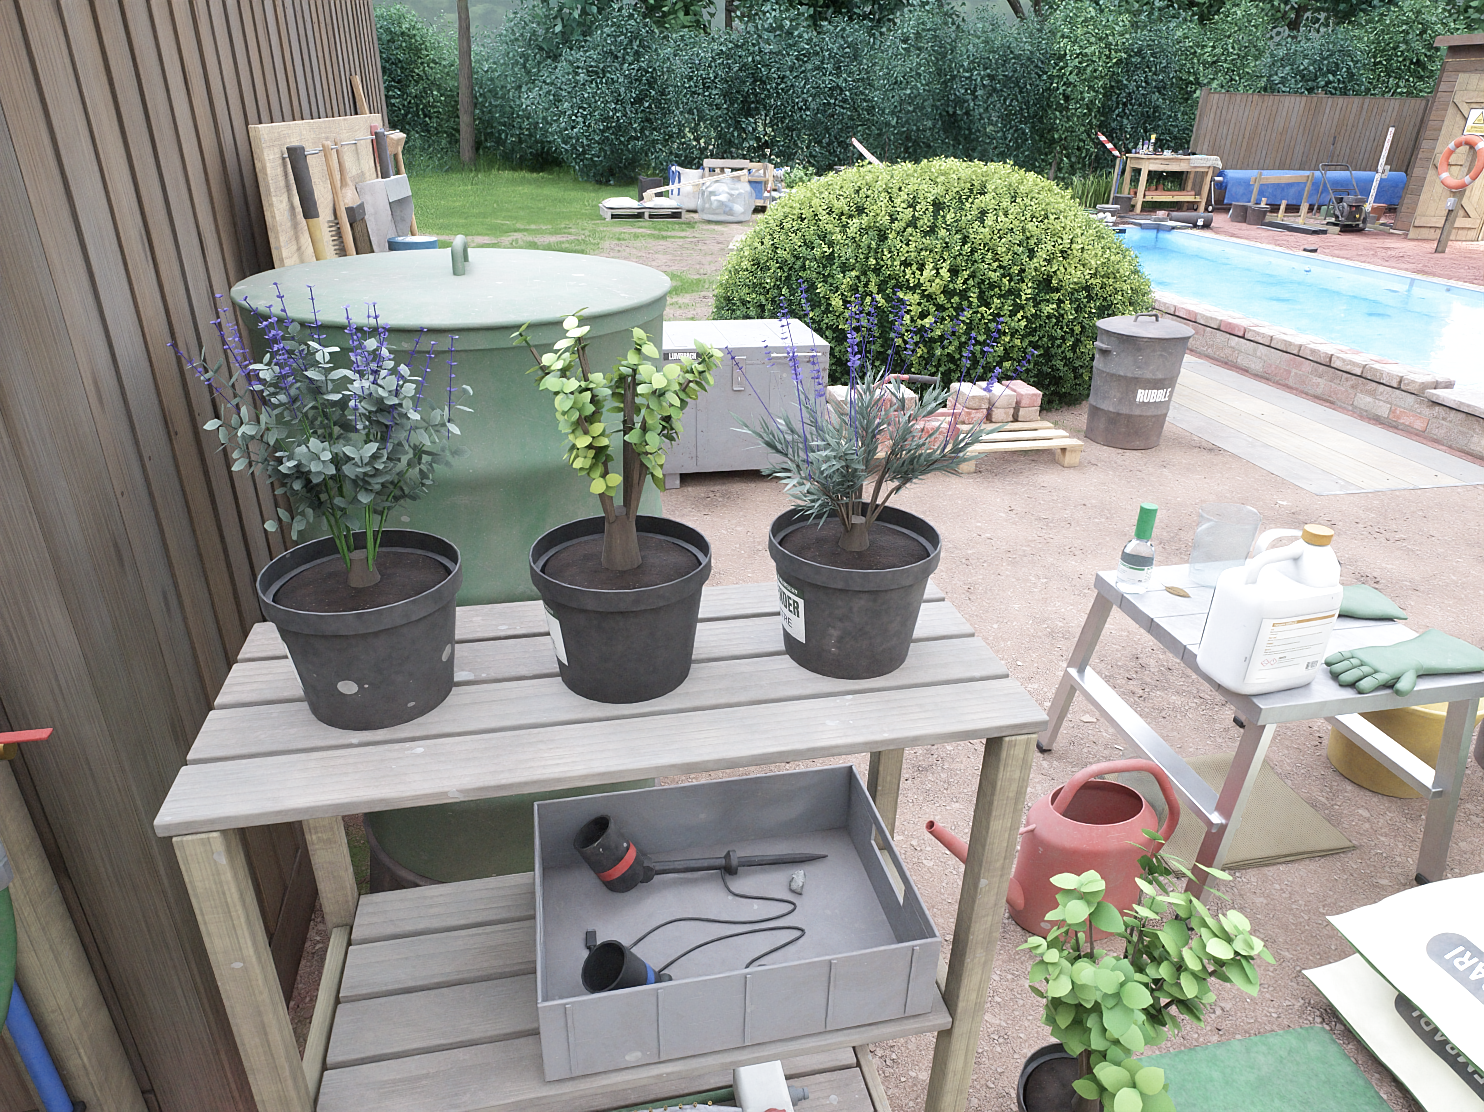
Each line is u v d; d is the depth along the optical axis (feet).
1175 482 13.270
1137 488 13.018
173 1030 4.173
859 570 2.773
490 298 3.710
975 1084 4.993
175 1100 4.354
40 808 3.594
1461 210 40.696
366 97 10.309
